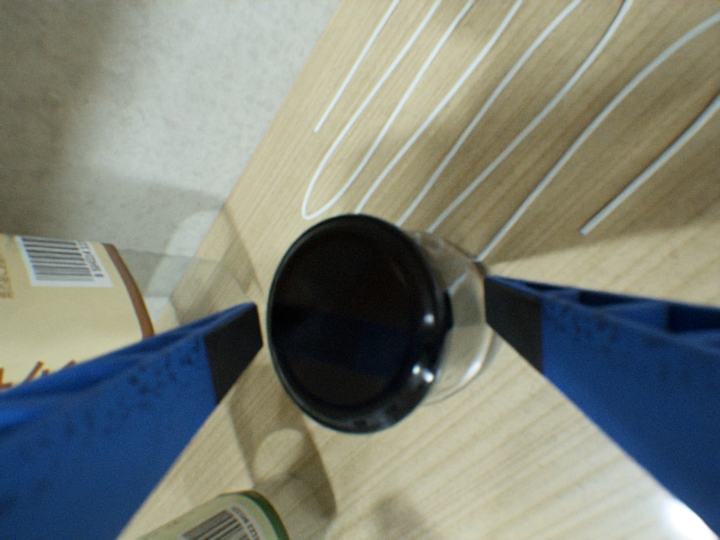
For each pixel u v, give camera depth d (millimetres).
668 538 114
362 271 92
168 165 237
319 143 227
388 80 199
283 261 112
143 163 226
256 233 257
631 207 128
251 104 242
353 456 189
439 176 175
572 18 146
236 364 88
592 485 127
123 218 244
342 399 92
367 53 210
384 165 195
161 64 194
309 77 238
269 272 244
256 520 158
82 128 193
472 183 162
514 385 145
